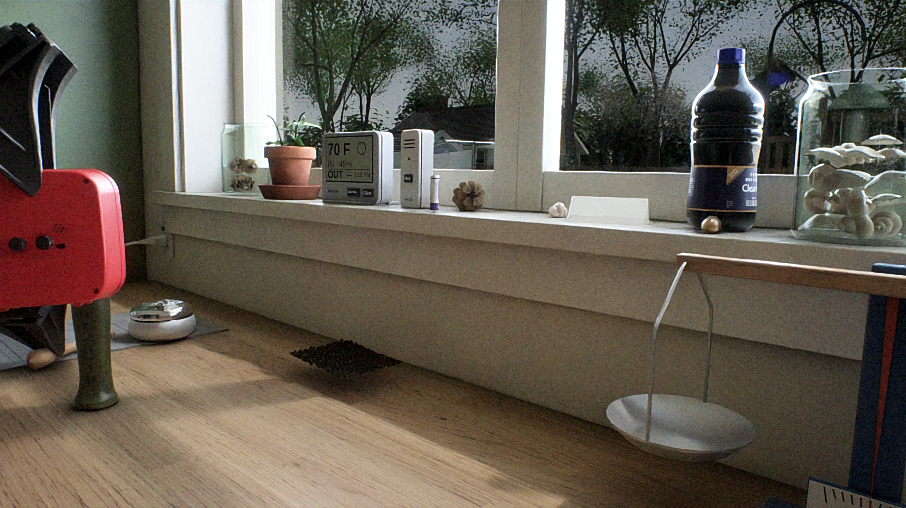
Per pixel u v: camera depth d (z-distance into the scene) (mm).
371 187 877
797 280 381
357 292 880
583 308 613
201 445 553
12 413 612
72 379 716
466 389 714
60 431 574
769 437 513
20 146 474
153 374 741
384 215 781
